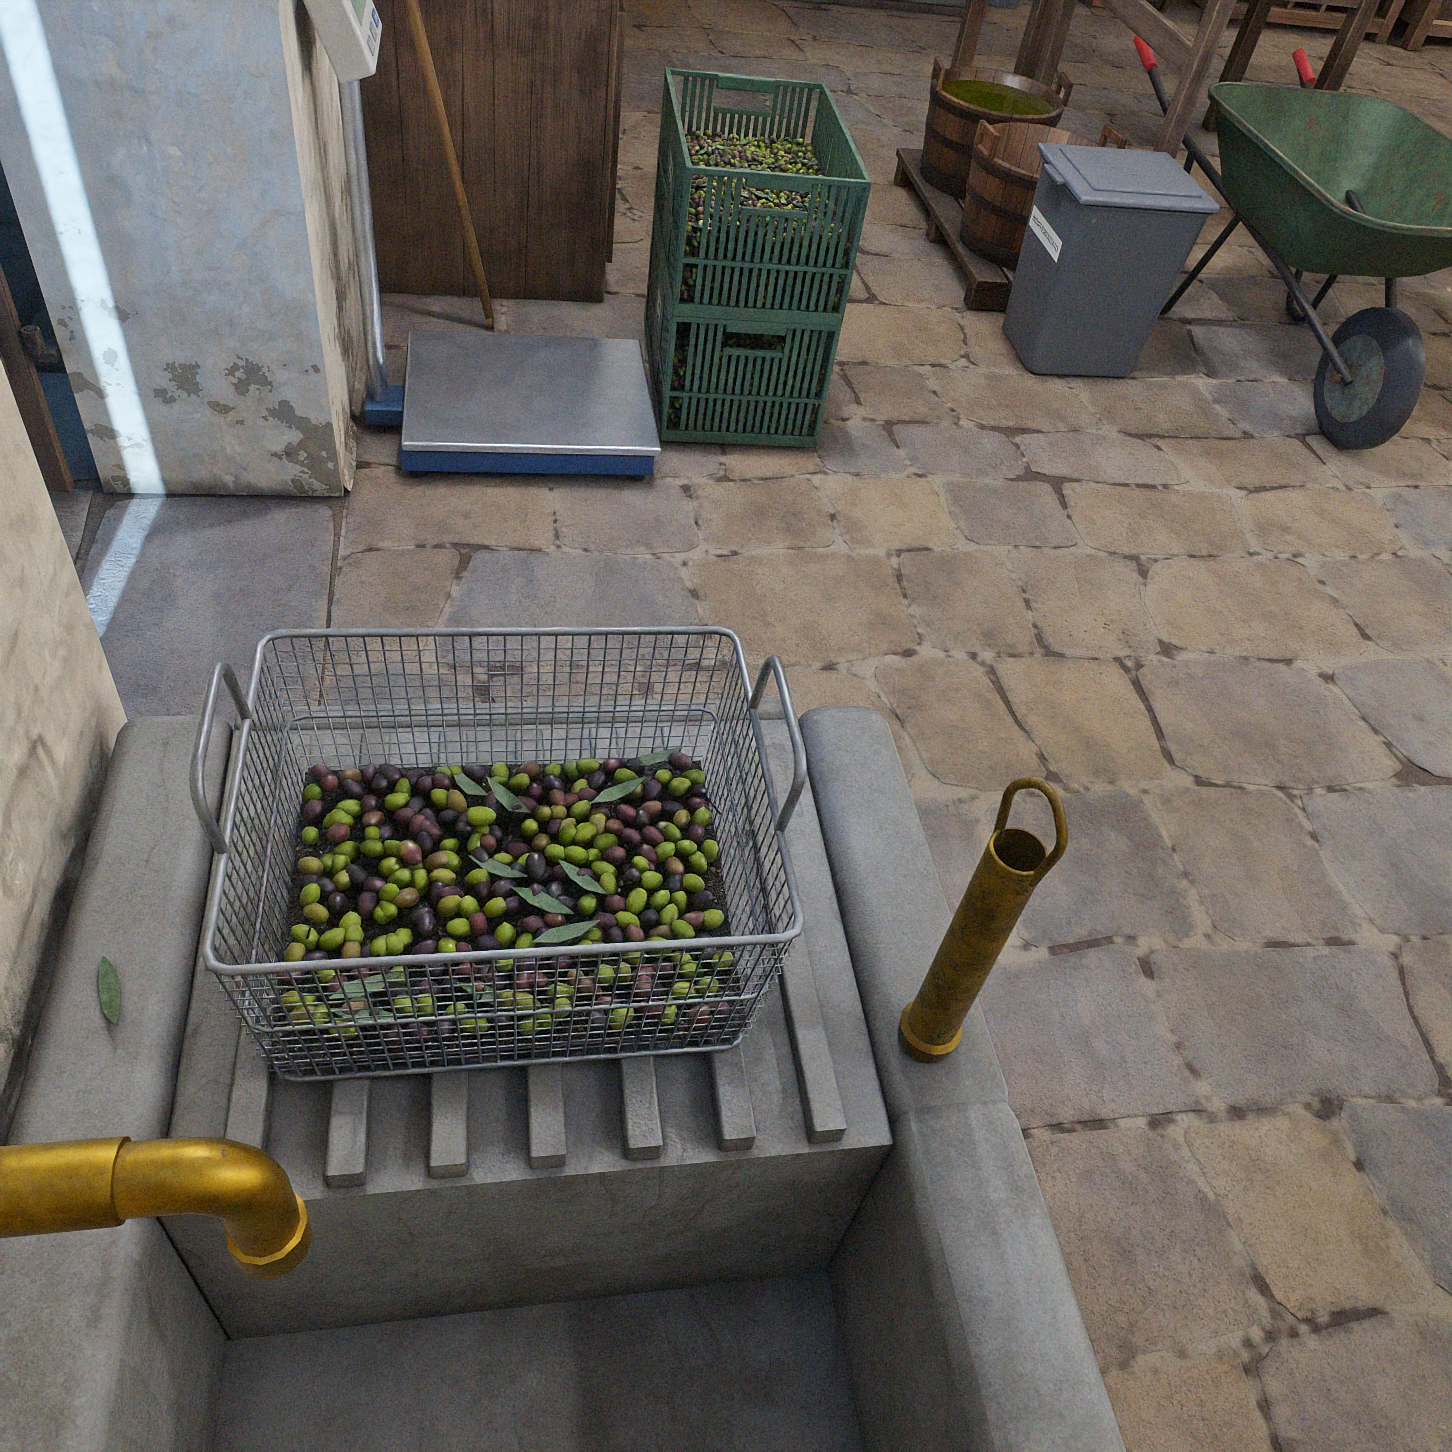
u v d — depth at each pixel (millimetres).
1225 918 1908
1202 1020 1768
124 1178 357
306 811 798
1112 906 1897
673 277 2415
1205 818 2055
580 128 2724
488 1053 750
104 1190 353
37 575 770
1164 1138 1631
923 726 2123
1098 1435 627
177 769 851
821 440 2731
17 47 1723
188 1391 728
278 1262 401
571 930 751
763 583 2346
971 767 2068
